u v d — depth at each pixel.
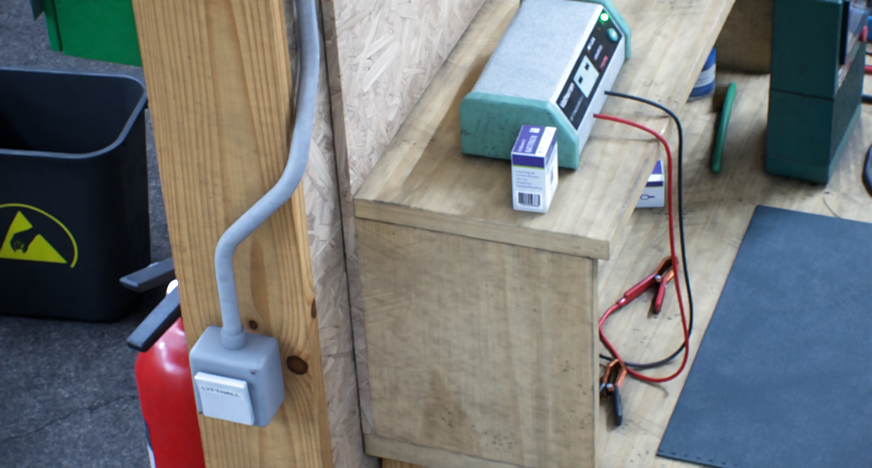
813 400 1.998
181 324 2.143
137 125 3.503
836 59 2.189
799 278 2.154
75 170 3.396
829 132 2.243
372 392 1.964
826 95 2.218
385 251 1.856
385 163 1.873
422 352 1.911
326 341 1.872
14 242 3.529
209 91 1.698
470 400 1.925
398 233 1.838
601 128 1.901
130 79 3.559
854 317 2.098
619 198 1.810
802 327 2.089
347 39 1.760
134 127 3.488
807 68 2.208
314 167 1.775
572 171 1.847
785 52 2.208
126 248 3.546
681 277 2.171
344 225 1.855
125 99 3.585
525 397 1.898
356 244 1.864
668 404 2.010
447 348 1.897
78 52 1.814
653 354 2.072
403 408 1.961
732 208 2.266
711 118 2.412
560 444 1.916
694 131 2.392
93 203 3.441
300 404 1.872
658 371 2.051
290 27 1.675
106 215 3.467
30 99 3.626
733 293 2.140
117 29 1.783
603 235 1.767
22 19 4.503
